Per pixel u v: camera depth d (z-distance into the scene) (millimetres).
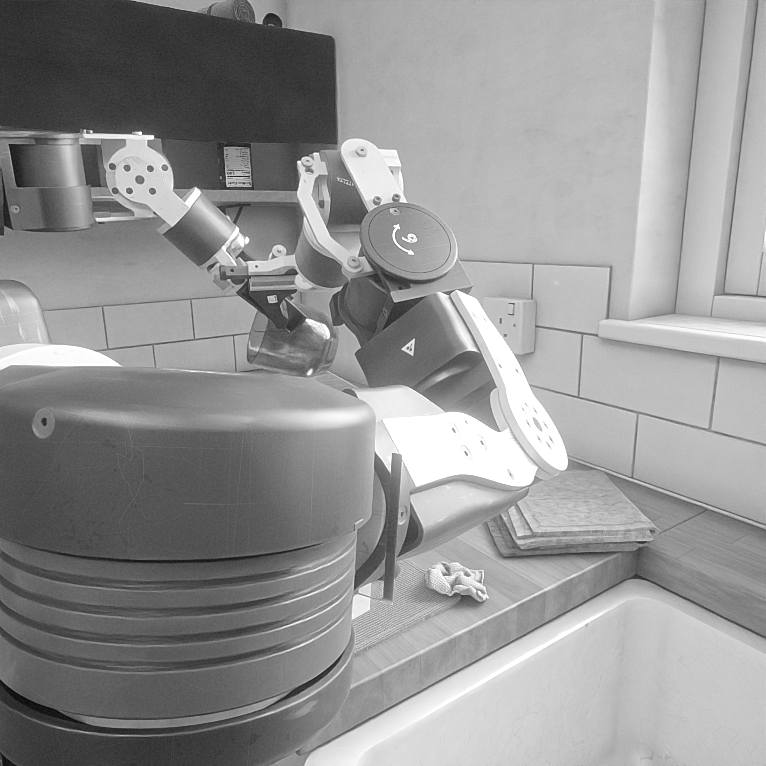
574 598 645
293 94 1287
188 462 128
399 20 1146
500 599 599
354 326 430
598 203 857
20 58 1016
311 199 398
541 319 963
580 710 652
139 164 534
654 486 842
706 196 841
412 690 529
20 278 1276
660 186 828
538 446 329
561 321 931
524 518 705
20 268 1273
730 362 733
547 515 705
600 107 832
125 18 1090
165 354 1467
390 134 1220
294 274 530
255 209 1534
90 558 132
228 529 132
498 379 347
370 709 505
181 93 1164
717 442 761
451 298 373
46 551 135
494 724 569
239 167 1340
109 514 127
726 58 794
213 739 135
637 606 671
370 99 1257
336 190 414
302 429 141
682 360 783
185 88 1165
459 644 553
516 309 954
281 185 1561
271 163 1535
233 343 1564
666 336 772
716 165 824
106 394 134
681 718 665
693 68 820
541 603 613
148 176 539
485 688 552
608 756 705
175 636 135
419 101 1134
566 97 874
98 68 1075
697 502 791
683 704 660
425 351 357
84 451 127
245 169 1349
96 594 132
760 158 800
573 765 666
